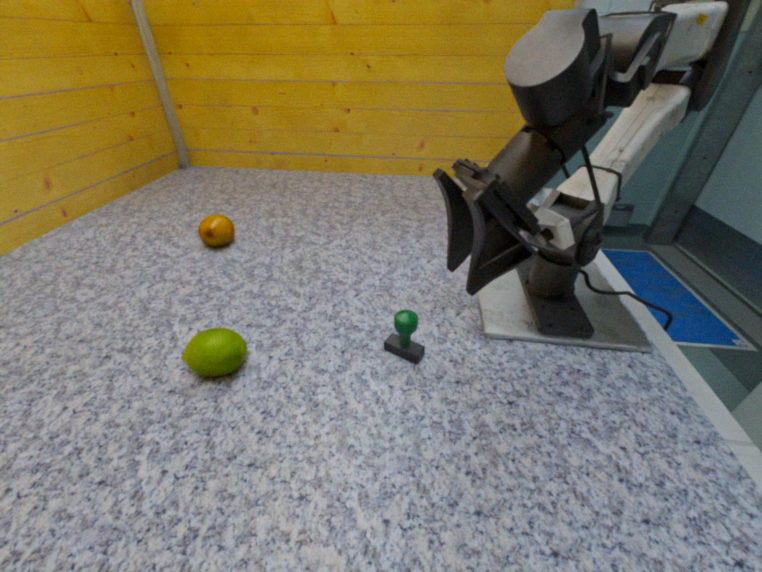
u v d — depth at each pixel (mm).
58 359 435
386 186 963
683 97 438
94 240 697
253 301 533
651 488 310
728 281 2002
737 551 271
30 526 284
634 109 458
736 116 1976
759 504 299
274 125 1014
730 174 2035
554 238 394
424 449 339
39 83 687
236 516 291
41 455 333
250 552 270
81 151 781
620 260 2262
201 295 545
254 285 568
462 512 293
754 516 291
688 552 271
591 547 273
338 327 484
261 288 561
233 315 505
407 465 326
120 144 879
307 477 317
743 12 394
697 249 2233
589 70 271
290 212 814
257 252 658
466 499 302
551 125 299
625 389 398
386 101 937
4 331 477
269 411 374
